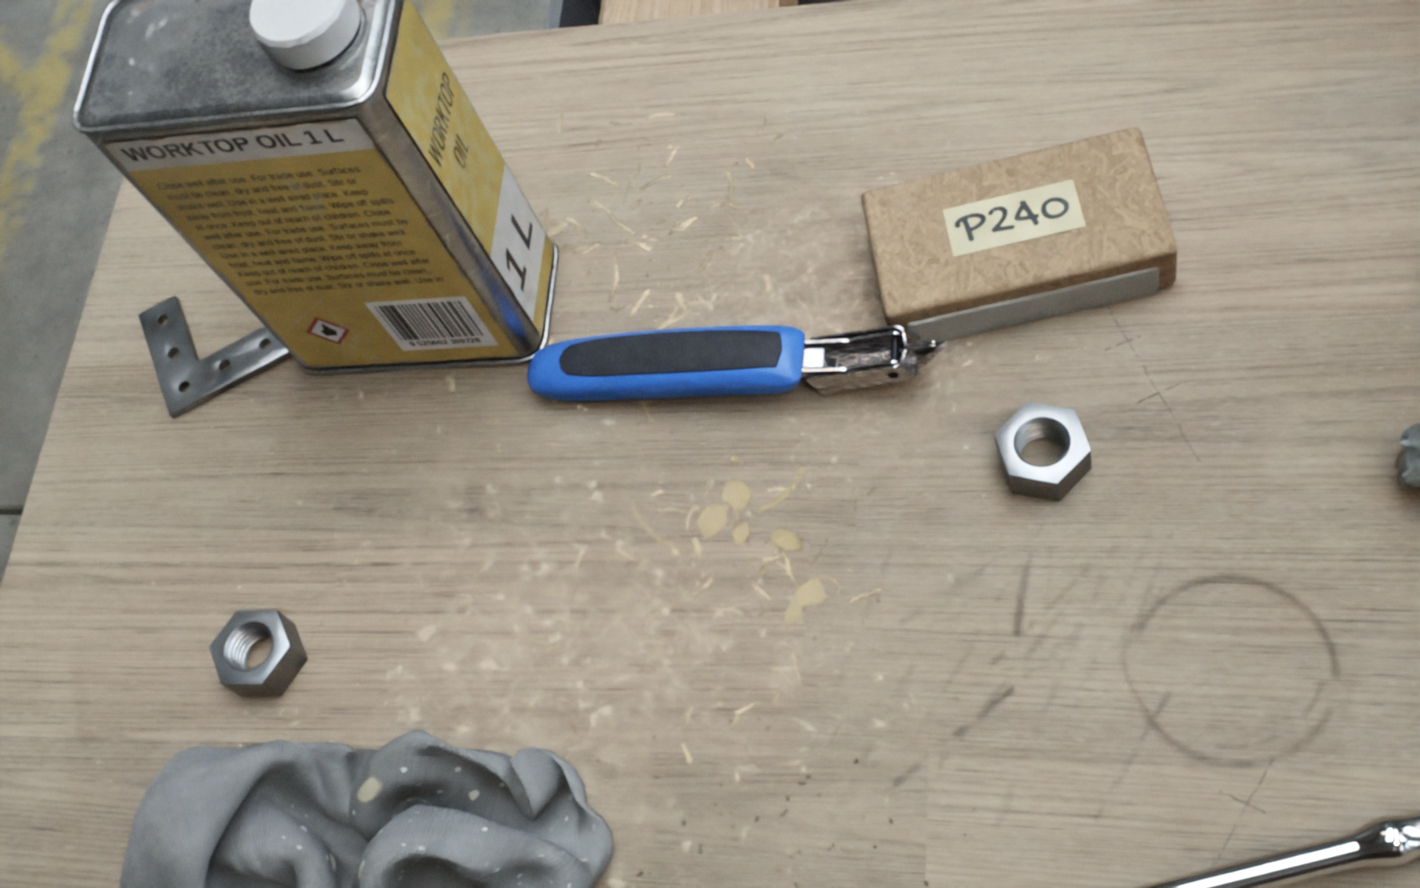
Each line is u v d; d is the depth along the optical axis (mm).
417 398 669
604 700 588
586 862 553
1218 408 582
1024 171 615
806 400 624
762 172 678
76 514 685
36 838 619
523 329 646
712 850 554
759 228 666
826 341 613
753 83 701
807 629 582
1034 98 662
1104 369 599
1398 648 529
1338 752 519
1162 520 568
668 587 602
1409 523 546
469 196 589
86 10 1911
